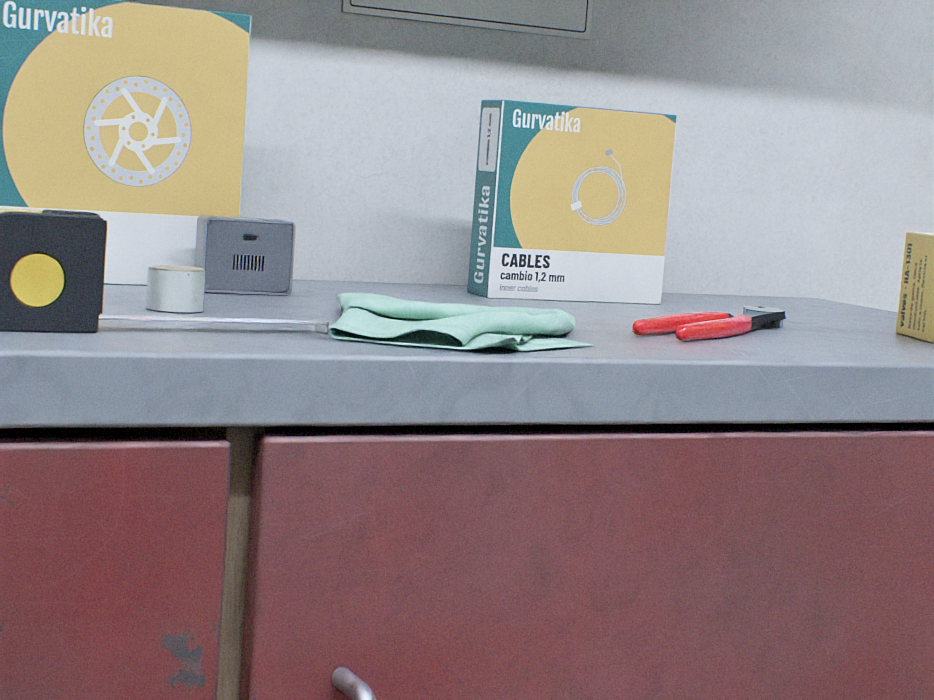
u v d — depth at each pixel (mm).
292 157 1226
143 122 1078
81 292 813
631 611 901
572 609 884
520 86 1300
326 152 1237
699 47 1367
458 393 837
